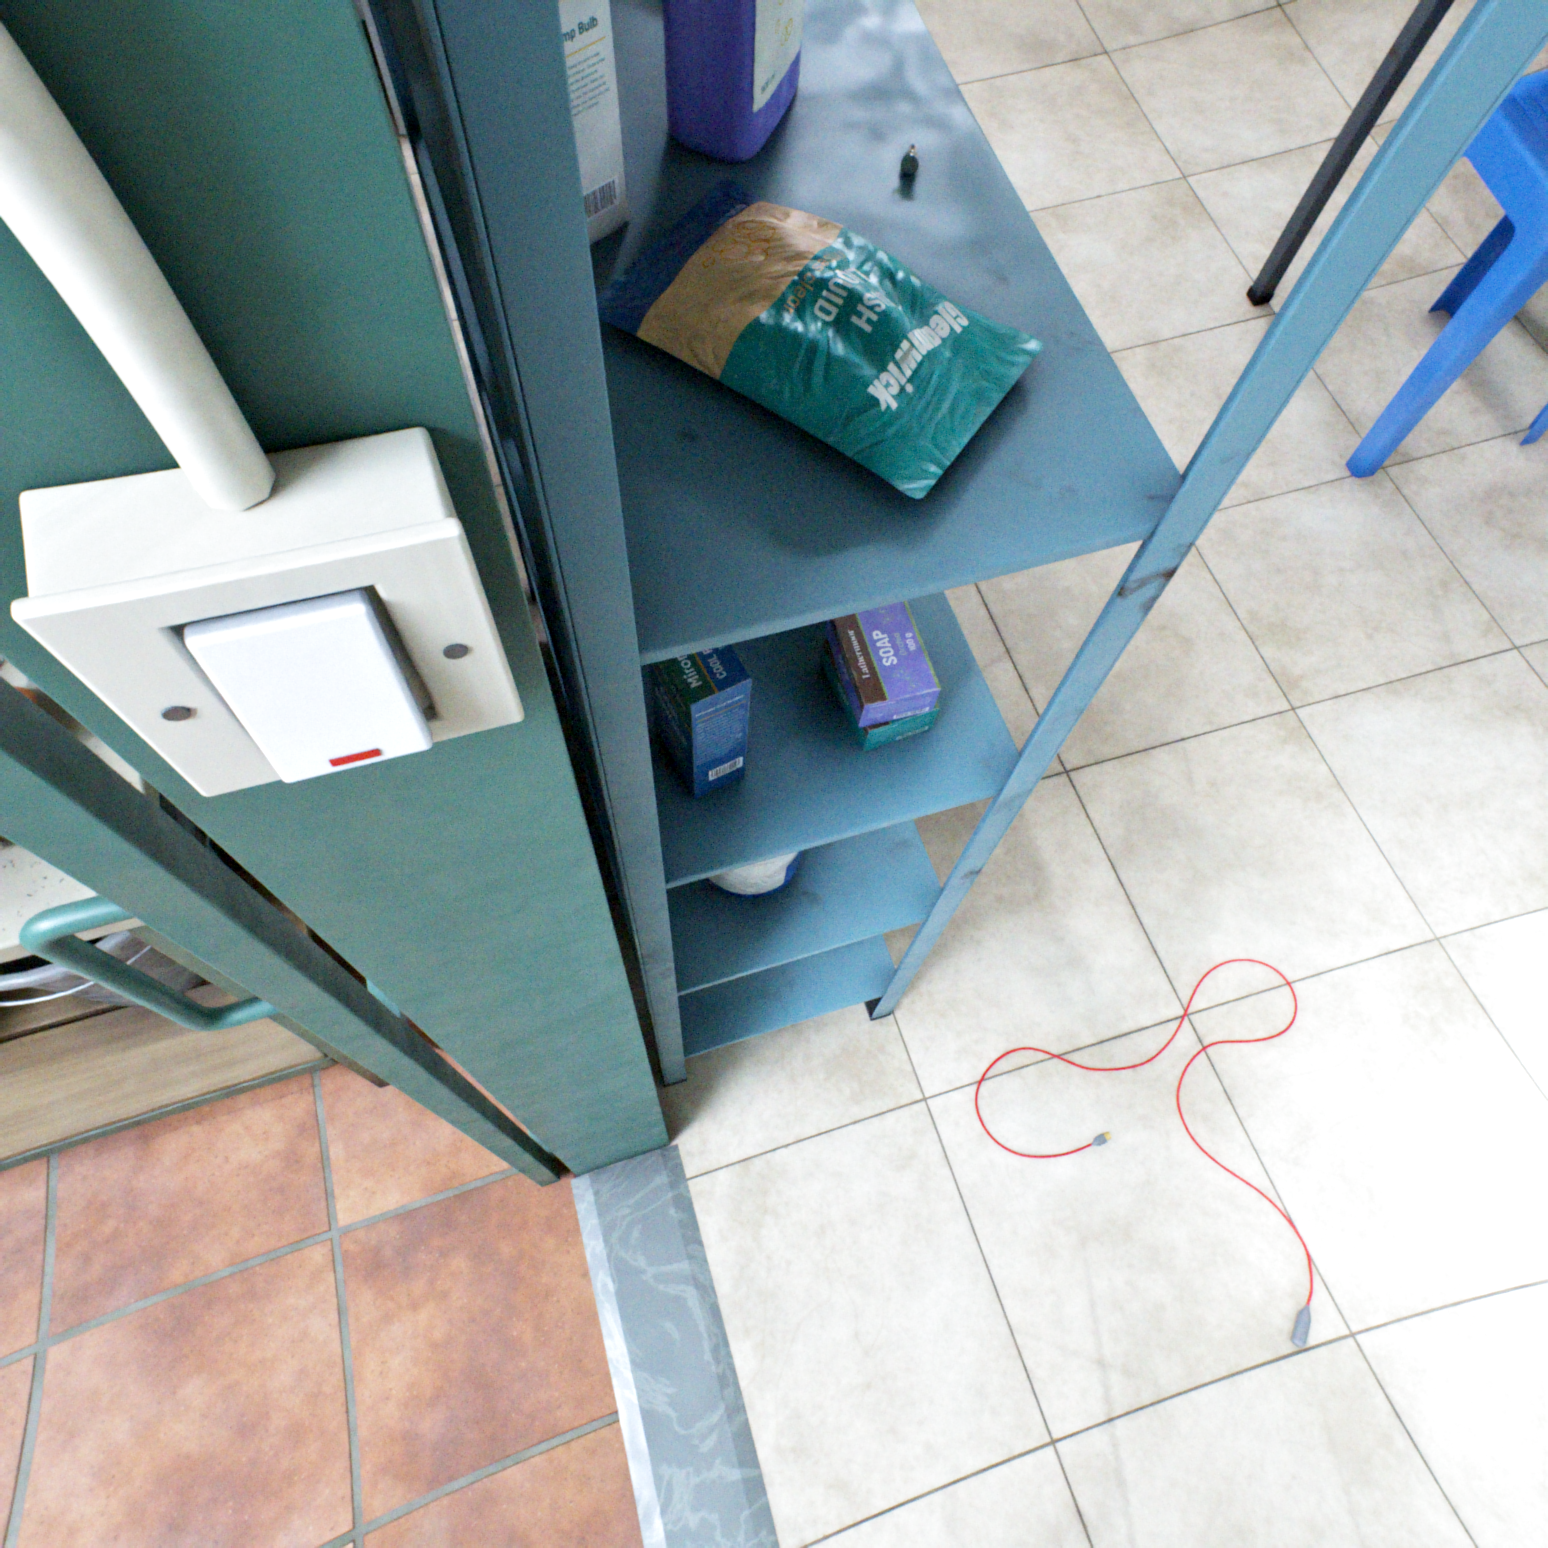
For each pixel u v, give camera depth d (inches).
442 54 10.16
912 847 45.80
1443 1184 58.72
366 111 7.52
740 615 20.46
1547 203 65.63
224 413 8.58
